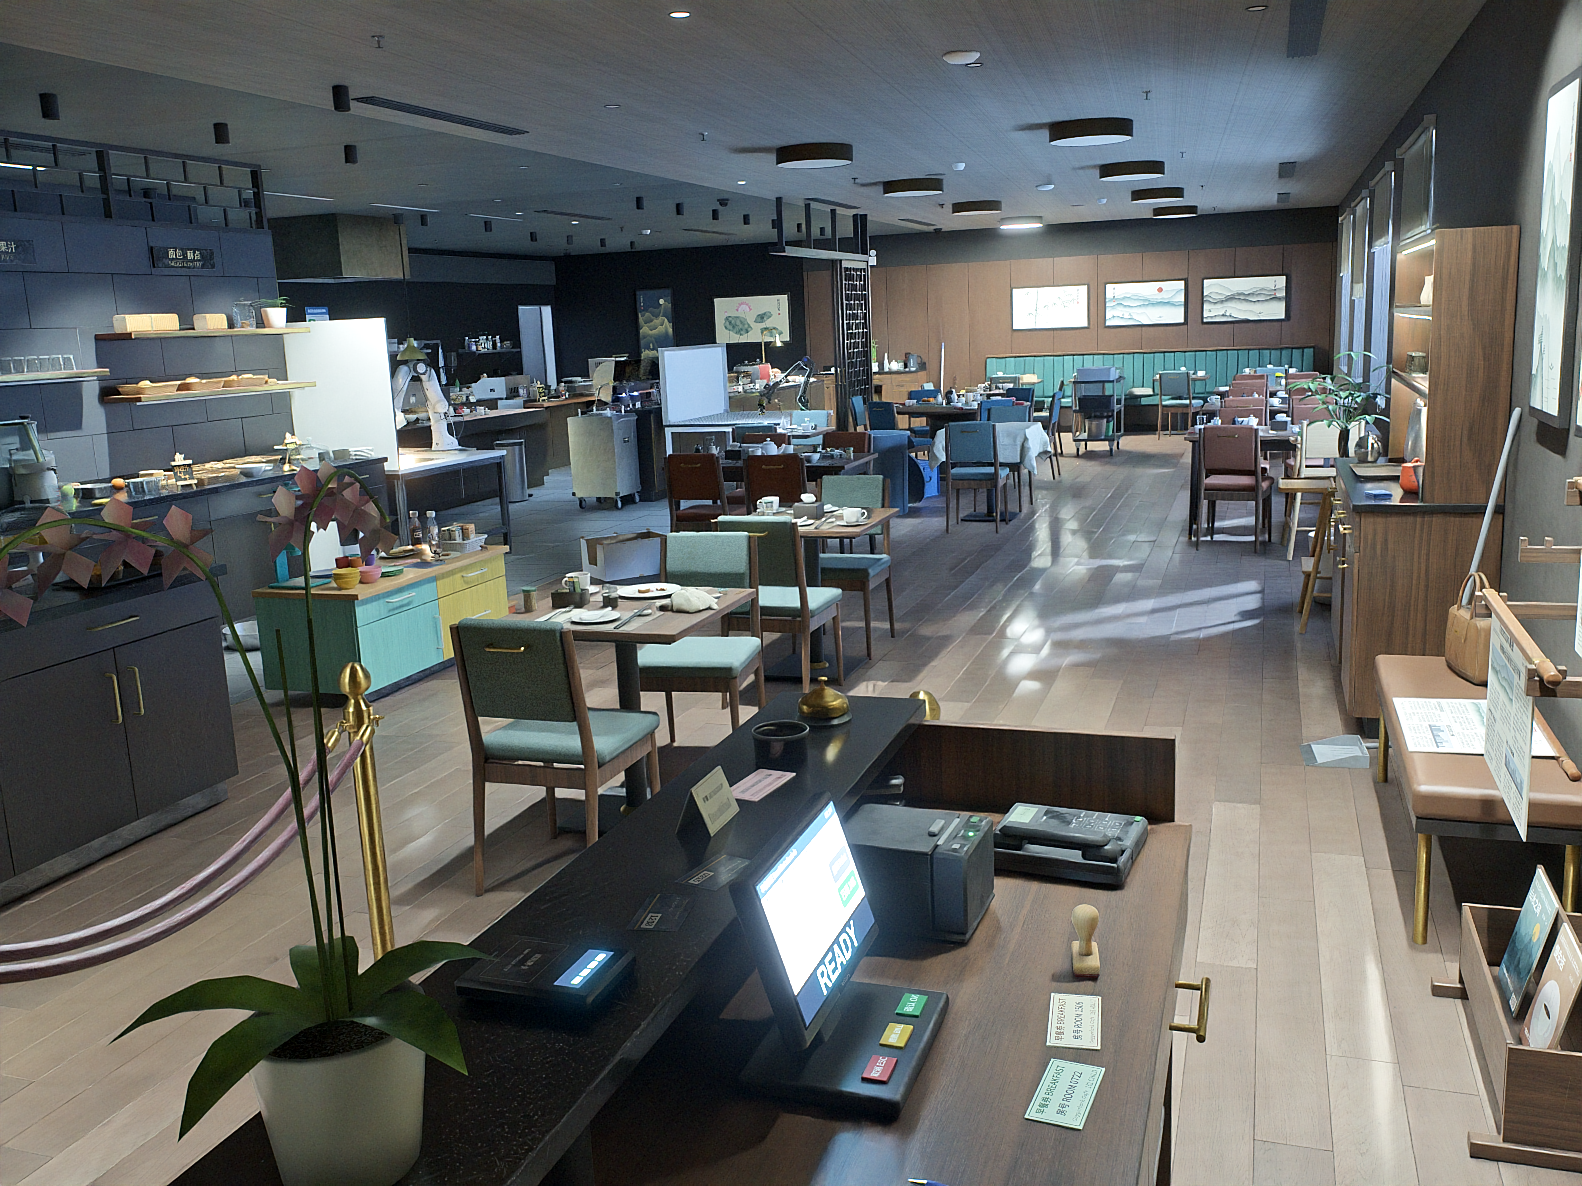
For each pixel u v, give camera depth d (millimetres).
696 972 1276
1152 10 5459
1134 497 12011
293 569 8259
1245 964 3455
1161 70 6860
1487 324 4753
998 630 7205
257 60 5671
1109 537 9973
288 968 3664
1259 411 10391
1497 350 4758
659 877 1482
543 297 21005
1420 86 7760
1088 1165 1206
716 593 4648
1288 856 4115
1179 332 18375
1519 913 3167
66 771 4290
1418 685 4283
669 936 1337
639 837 1601
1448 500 4905
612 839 1598
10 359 7179
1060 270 18726
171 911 4067
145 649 4583
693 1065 1397
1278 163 11766
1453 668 4417
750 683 6360
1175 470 13842
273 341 9073
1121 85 7270
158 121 7082
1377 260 11204
